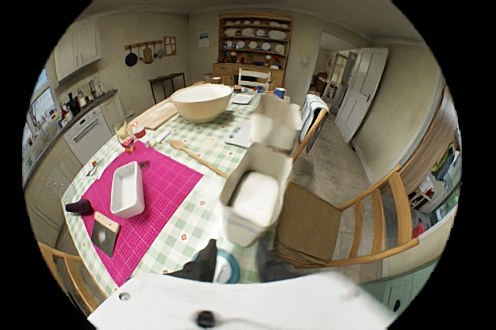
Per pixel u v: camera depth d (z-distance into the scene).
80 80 0.522
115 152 0.382
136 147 0.431
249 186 0.183
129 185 0.284
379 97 1.177
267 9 1.308
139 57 1.330
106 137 1.046
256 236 0.140
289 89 2.508
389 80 0.830
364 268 0.580
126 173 0.288
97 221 0.193
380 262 0.550
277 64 2.072
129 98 1.573
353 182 1.338
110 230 0.193
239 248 0.241
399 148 0.809
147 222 0.248
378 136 1.269
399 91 0.677
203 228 0.265
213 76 2.365
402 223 0.166
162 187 0.324
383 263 0.515
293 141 0.167
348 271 0.615
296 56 1.928
